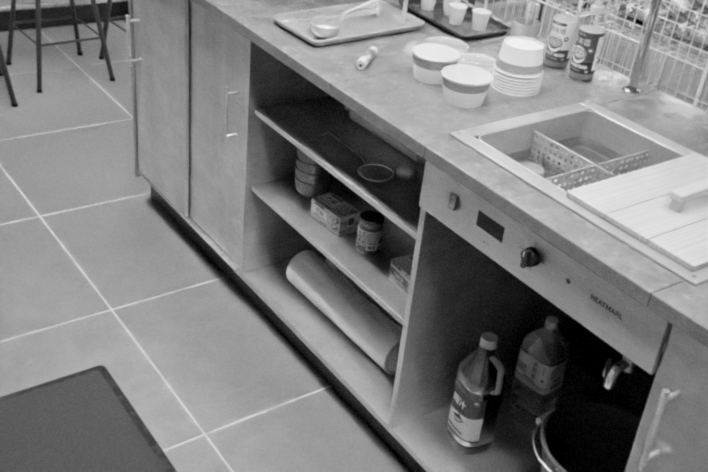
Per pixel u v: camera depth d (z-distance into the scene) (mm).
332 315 2665
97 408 2513
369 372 2556
